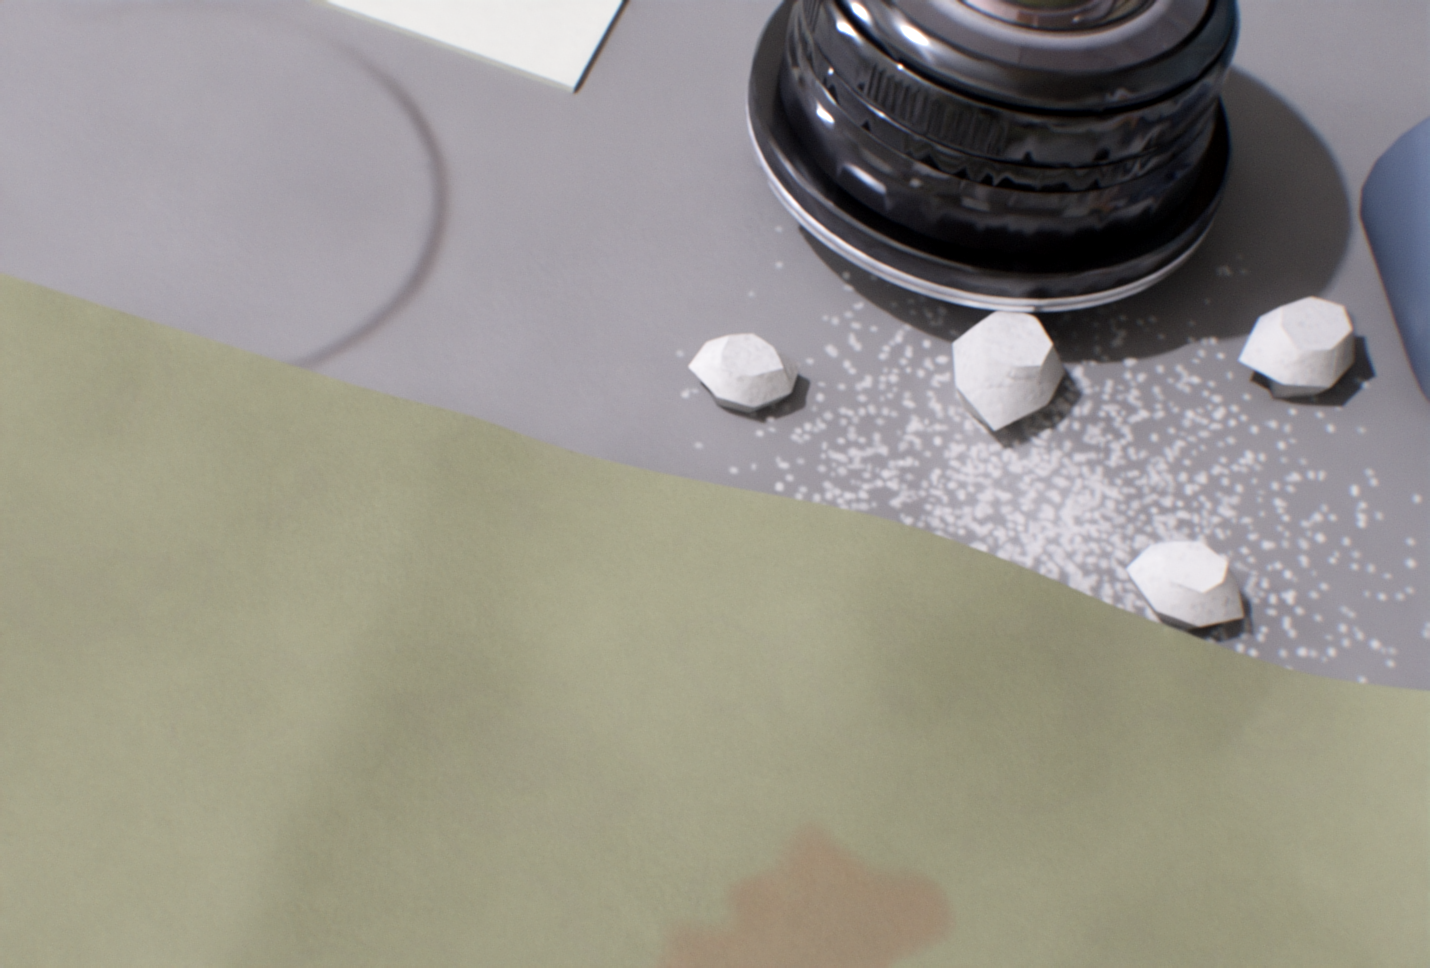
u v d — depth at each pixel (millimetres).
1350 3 492
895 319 445
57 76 450
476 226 444
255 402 422
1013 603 412
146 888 379
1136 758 407
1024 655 409
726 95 464
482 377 430
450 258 441
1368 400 448
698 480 420
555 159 453
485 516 415
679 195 452
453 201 446
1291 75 481
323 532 411
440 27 463
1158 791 406
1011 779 402
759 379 429
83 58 452
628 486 419
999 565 414
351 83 456
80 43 454
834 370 438
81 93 449
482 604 408
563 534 415
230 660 399
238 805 387
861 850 394
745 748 399
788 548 412
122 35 456
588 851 391
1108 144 424
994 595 412
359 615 404
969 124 421
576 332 436
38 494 409
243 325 430
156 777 388
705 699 402
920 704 403
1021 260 434
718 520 416
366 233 441
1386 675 422
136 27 457
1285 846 403
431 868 386
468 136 453
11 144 442
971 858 396
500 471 419
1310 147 474
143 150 444
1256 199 466
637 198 451
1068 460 435
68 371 420
